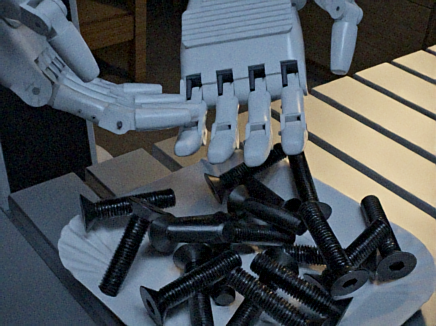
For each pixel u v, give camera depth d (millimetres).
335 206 426
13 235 402
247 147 345
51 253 400
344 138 525
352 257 365
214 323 353
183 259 371
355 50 2220
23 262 383
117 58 2476
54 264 401
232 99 399
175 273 383
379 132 548
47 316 350
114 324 353
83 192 443
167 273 382
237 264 353
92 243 389
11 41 327
